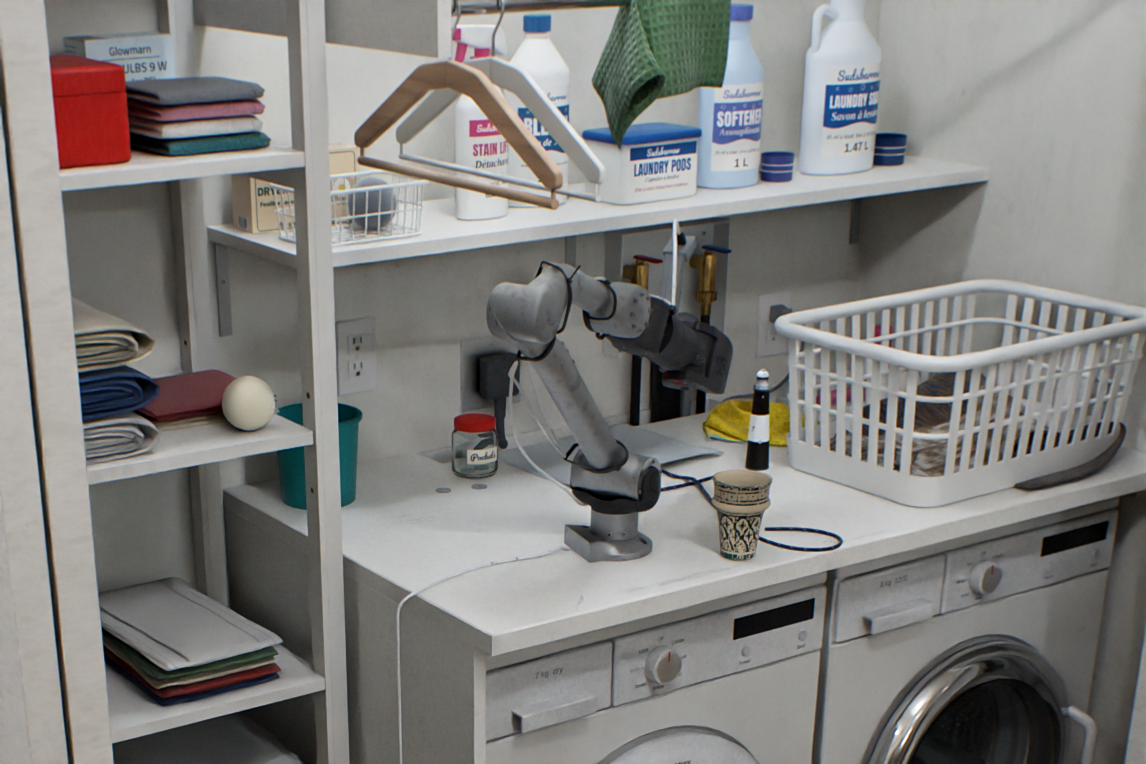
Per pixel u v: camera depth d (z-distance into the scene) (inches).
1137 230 115.68
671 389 127.65
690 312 128.87
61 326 47.62
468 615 95.07
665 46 92.32
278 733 116.27
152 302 107.95
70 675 51.33
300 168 93.21
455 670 96.41
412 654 99.77
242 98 92.17
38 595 49.97
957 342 123.51
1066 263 120.66
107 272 105.88
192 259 106.78
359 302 115.11
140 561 113.43
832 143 120.88
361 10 89.13
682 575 99.93
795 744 111.35
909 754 114.31
